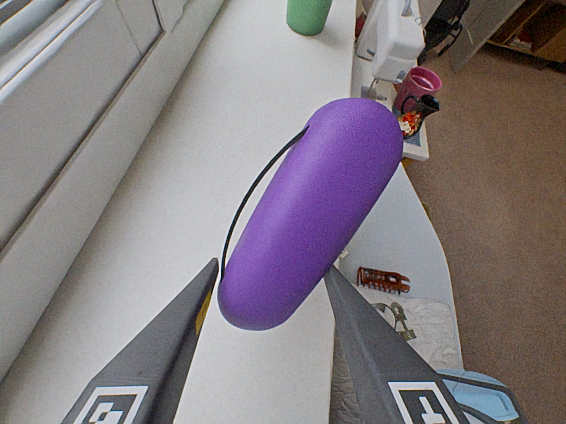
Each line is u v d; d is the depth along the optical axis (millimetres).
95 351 174
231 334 191
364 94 782
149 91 244
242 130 283
